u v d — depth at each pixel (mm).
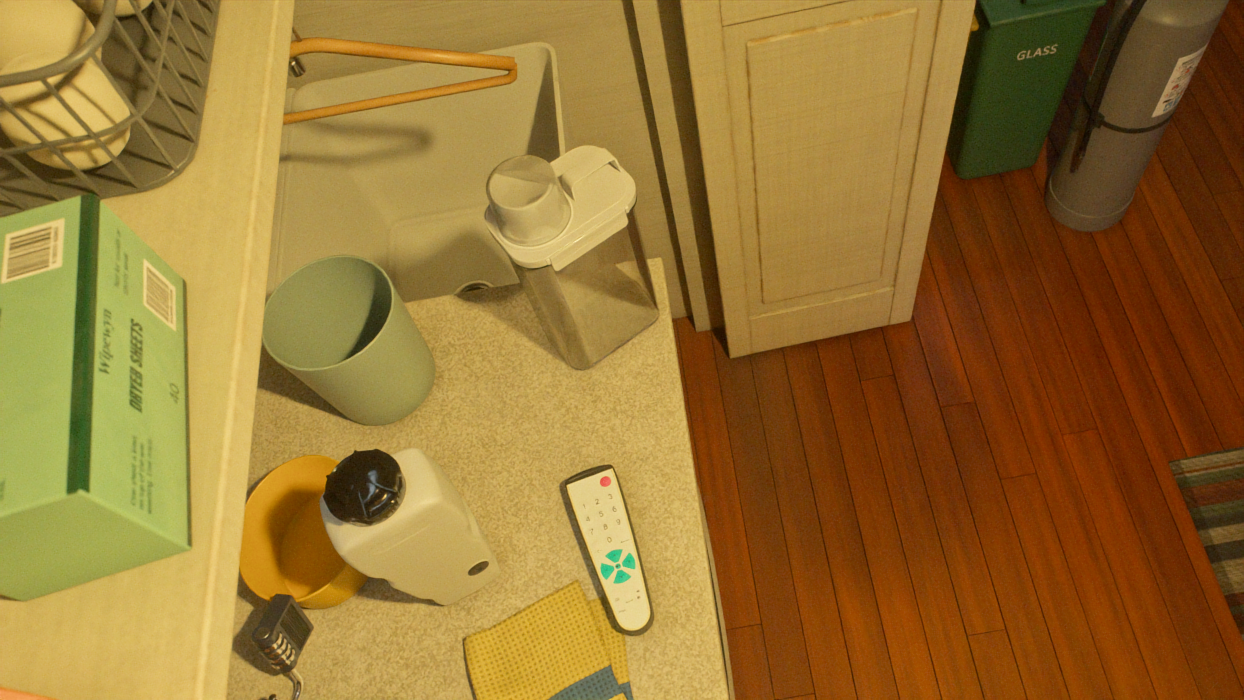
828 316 2010
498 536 973
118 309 422
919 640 1781
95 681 400
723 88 1374
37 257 414
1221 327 2034
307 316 1008
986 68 1949
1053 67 1976
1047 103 2078
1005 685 1729
